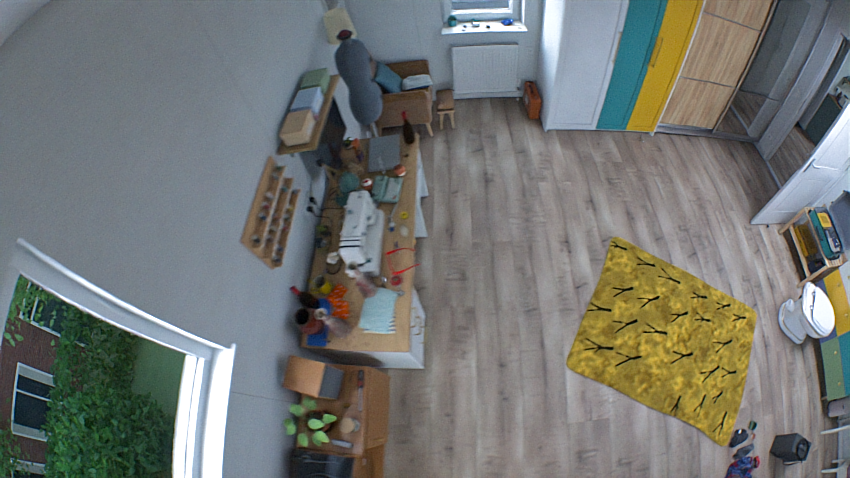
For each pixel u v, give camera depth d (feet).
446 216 9.535
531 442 6.384
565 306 7.786
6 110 0.986
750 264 7.146
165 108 2.855
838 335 4.093
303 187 6.467
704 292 7.125
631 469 5.549
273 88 5.183
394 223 6.686
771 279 6.723
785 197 6.236
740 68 6.707
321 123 5.582
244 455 3.774
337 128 6.963
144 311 2.602
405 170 7.342
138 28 2.205
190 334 3.274
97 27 1.689
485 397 7.064
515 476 6.058
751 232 7.603
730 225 7.888
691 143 9.644
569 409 6.589
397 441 6.828
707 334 6.580
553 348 7.348
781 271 6.721
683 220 8.296
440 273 8.723
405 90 10.243
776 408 4.940
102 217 2.138
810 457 3.585
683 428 5.672
